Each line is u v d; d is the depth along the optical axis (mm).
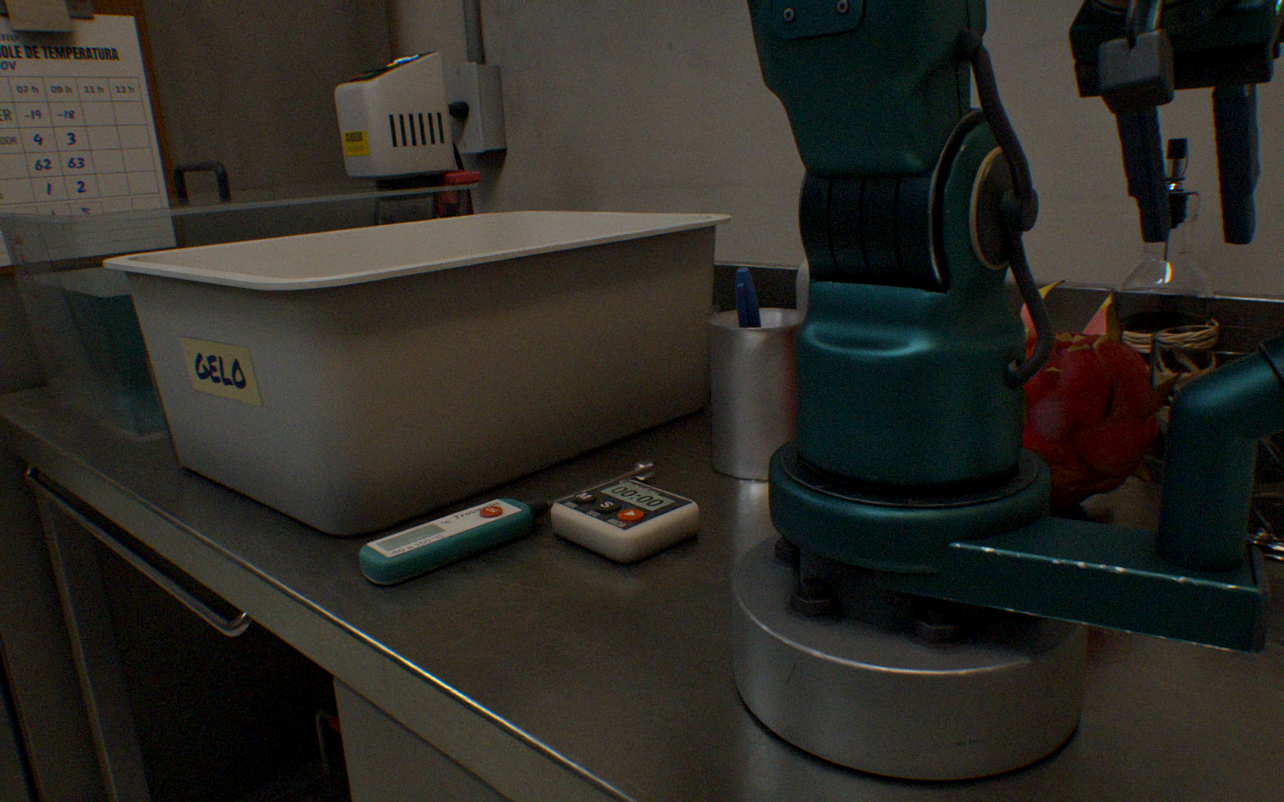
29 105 1052
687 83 1066
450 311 613
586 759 375
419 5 1374
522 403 676
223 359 635
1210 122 724
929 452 346
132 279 711
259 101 1245
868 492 363
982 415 346
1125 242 785
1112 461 536
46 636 1154
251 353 603
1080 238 809
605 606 498
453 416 632
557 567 547
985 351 340
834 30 302
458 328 621
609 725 396
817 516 361
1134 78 369
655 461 717
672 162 1107
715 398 677
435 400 619
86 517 859
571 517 570
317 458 586
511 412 670
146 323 718
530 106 1257
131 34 1116
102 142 1109
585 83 1177
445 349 616
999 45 820
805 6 307
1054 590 327
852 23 297
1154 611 313
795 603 382
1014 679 342
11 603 1121
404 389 599
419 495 625
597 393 732
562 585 524
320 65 1298
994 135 317
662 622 478
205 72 1191
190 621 1280
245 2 1214
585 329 708
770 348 642
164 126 1156
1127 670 415
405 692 459
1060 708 359
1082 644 366
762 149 1015
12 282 1074
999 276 354
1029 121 816
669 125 1098
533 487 676
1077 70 458
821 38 309
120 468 770
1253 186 473
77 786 1205
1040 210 827
